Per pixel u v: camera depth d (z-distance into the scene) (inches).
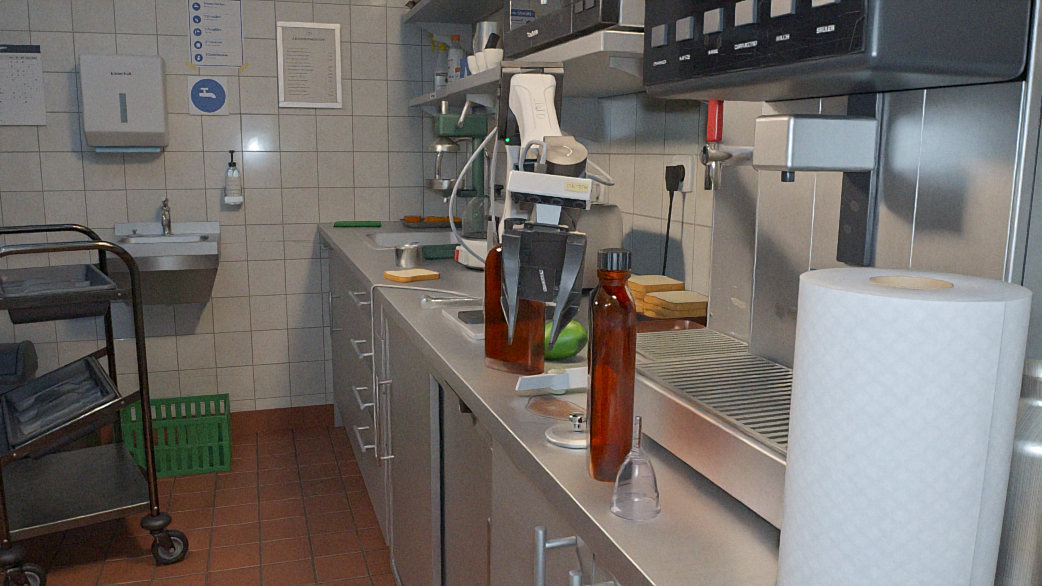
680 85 30.46
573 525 28.08
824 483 17.72
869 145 28.09
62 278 96.02
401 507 77.34
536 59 56.62
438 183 89.84
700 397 29.83
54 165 119.68
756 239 36.19
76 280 101.09
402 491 76.25
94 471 98.64
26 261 120.69
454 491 60.00
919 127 26.86
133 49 120.37
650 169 75.86
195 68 123.49
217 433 118.13
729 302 46.21
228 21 123.81
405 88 134.22
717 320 47.51
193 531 100.19
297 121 129.72
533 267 35.75
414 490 69.99
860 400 16.83
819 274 19.24
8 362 113.64
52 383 101.27
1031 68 22.77
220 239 126.92
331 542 97.98
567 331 45.74
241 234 130.00
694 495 28.25
